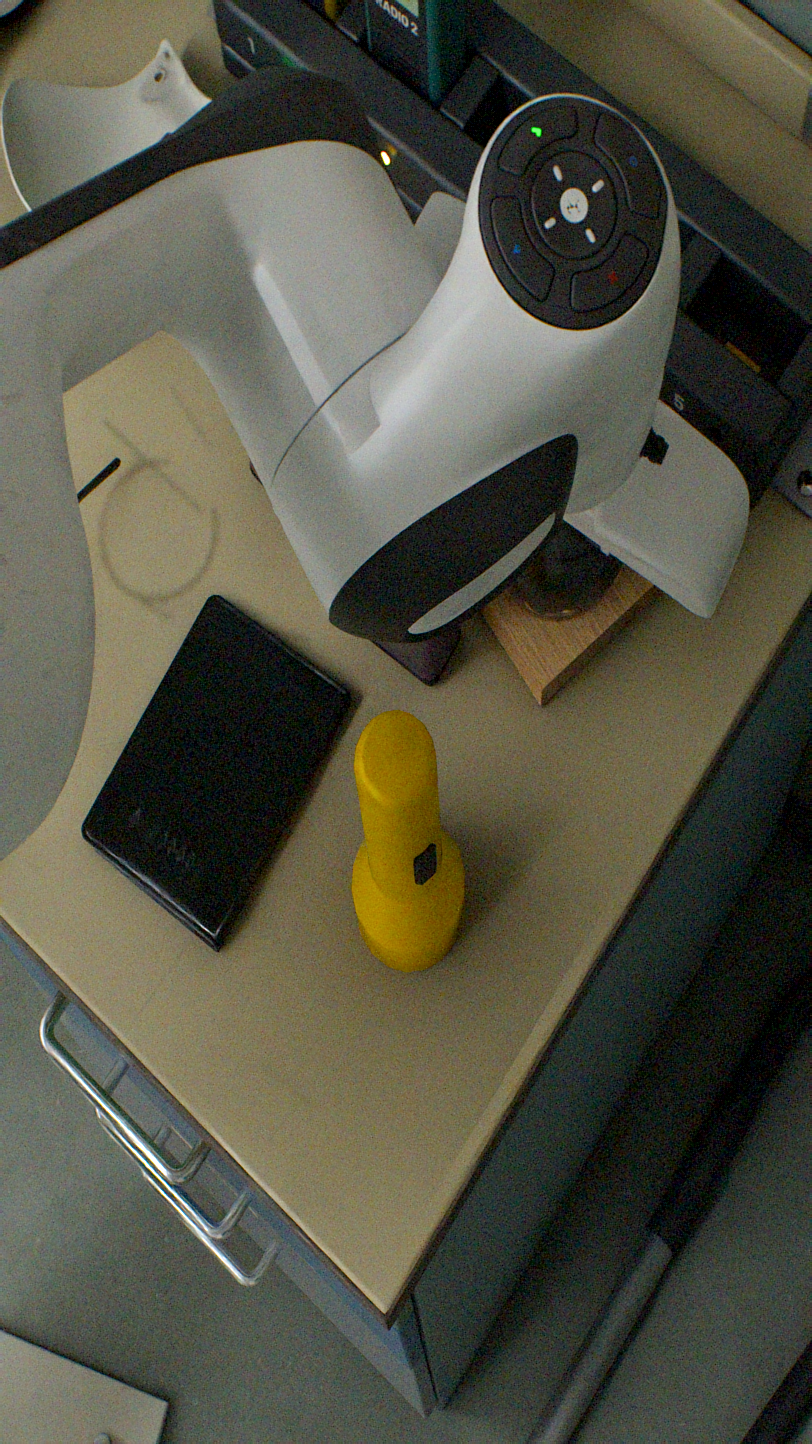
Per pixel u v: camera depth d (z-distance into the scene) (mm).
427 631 691
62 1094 1733
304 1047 940
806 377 949
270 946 954
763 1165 1675
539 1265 1666
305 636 995
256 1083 937
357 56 1014
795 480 995
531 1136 1171
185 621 1002
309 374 636
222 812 959
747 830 1458
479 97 1003
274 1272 1680
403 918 899
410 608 652
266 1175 925
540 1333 1651
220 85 1085
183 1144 1391
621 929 959
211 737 972
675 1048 1706
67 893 968
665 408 795
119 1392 1650
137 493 1023
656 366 655
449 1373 1502
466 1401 1641
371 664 989
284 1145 929
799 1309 1642
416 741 792
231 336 651
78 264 576
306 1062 938
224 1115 934
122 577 1011
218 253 638
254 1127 932
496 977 943
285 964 951
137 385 1039
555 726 974
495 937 948
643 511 794
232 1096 936
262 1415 1649
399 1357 1242
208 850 955
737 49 1035
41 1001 1756
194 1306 1677
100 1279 1688
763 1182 1671
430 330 615
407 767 789
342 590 651
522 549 674
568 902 950
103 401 1038
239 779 963
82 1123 1725
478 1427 1635
